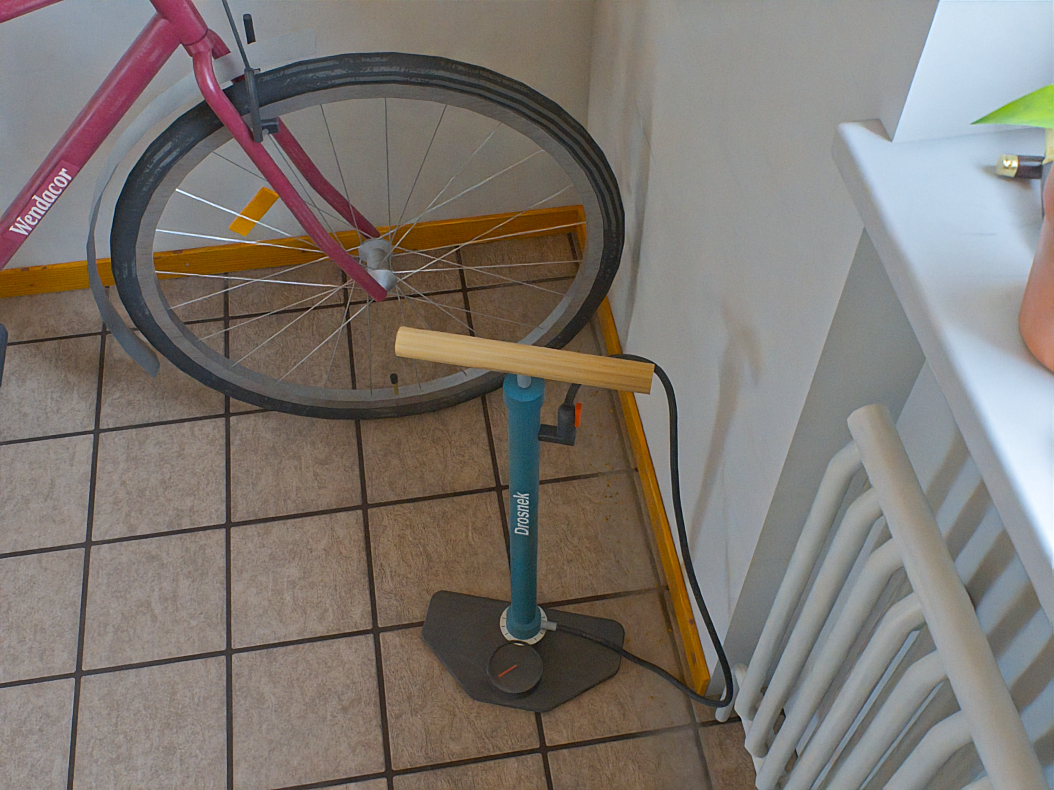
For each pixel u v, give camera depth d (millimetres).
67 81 1671
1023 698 895
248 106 1298
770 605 1353
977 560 941
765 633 1174
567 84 1822
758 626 1398
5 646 1601
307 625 1621
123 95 1259
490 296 1988
